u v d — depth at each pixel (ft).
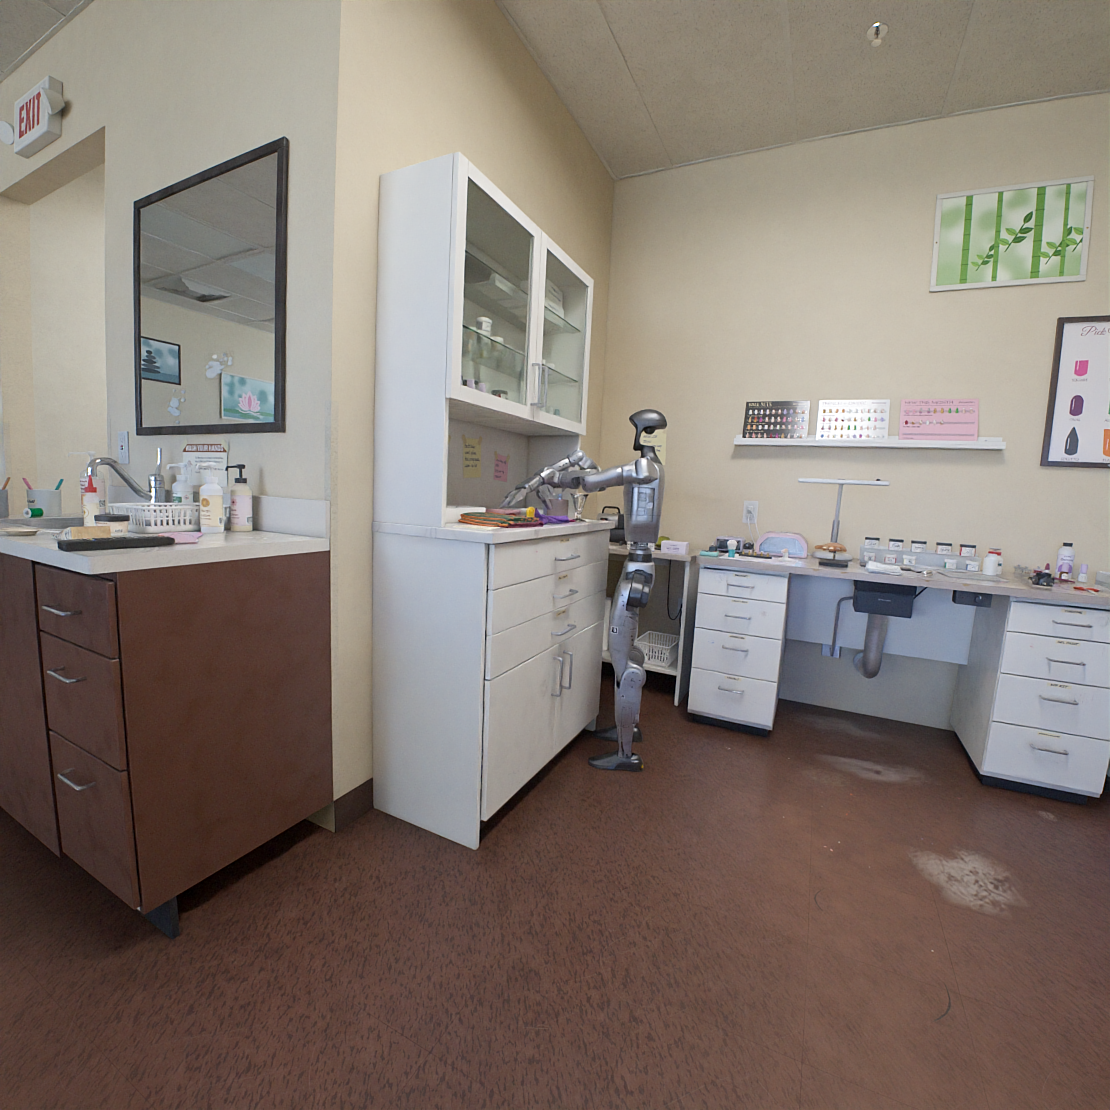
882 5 5.569
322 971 3.503
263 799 4.250
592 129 8.080
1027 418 7.136
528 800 5.683
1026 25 5.590
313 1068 2.875
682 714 8.128
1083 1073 2.907
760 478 8.801
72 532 3.493
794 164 8.138
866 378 7.984
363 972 3.519
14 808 4.264
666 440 9.448
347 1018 3.187
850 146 7.773
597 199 8.880
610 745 7.025
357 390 4.736
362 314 4.693
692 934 3.981
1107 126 6.419
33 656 3.745
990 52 6.029
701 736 7.401
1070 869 4.755
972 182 7.150
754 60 6.527
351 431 4.723
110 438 6.226
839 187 7.896
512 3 5.893
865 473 8.105
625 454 9.810
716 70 6.740
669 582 9.646
